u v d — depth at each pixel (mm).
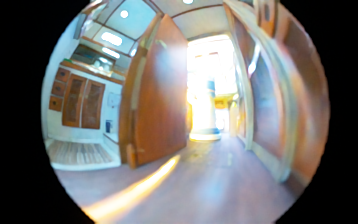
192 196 252
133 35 1109
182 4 634
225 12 651
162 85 745
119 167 390
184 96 1130
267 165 340
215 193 258
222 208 157
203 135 1405
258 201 119
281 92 259
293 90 171
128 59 1299
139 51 574
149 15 775
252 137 796
